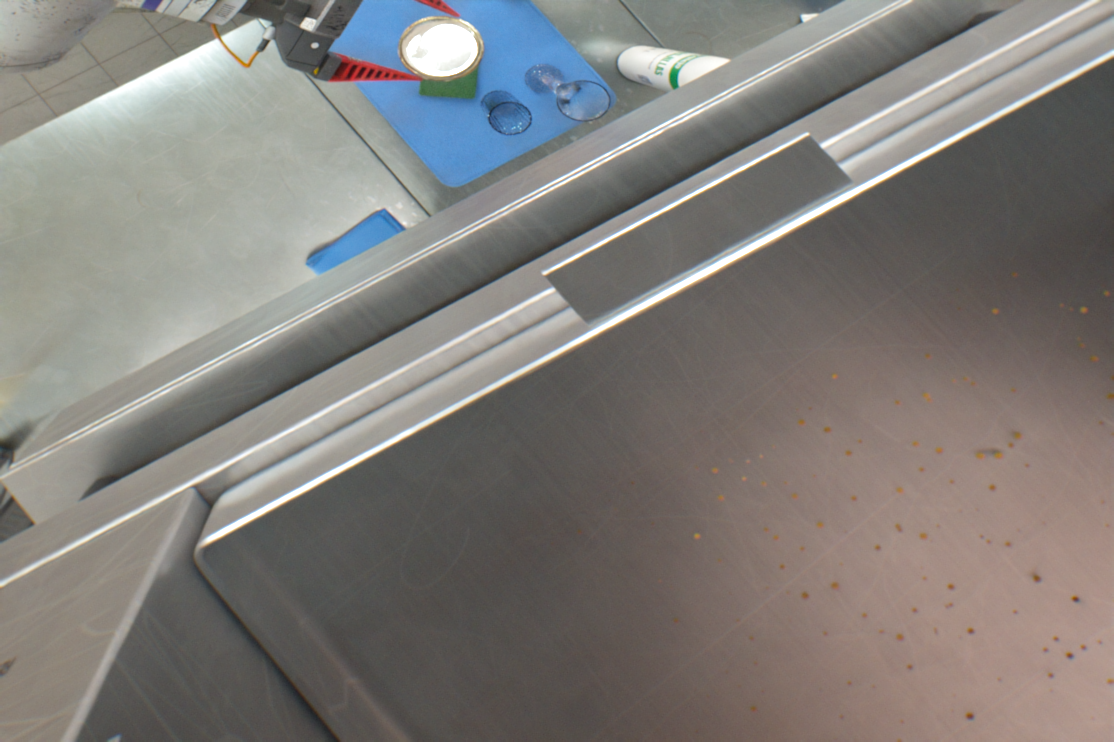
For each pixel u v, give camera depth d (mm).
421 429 127
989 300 143
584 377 141
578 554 138
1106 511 139
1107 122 146
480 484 139
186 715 105
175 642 112
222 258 638
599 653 136
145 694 103
